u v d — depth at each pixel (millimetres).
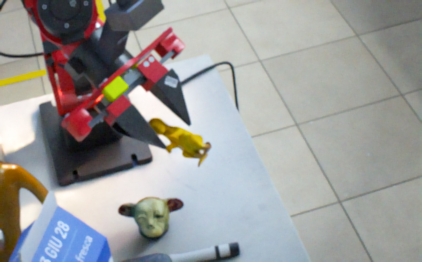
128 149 1192
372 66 2614
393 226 2090
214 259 1018
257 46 2808
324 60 2684
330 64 2662
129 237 1074
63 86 1138
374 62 2627
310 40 2780
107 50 946
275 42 2807
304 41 2782
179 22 3001
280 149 2402
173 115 1248
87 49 970
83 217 1117
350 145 2358
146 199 1049
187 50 2861
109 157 1186
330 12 2885
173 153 1183
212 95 1267
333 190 2237
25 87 2862
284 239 1021
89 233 669
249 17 2949
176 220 1082
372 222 2116
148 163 1177
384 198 2172
